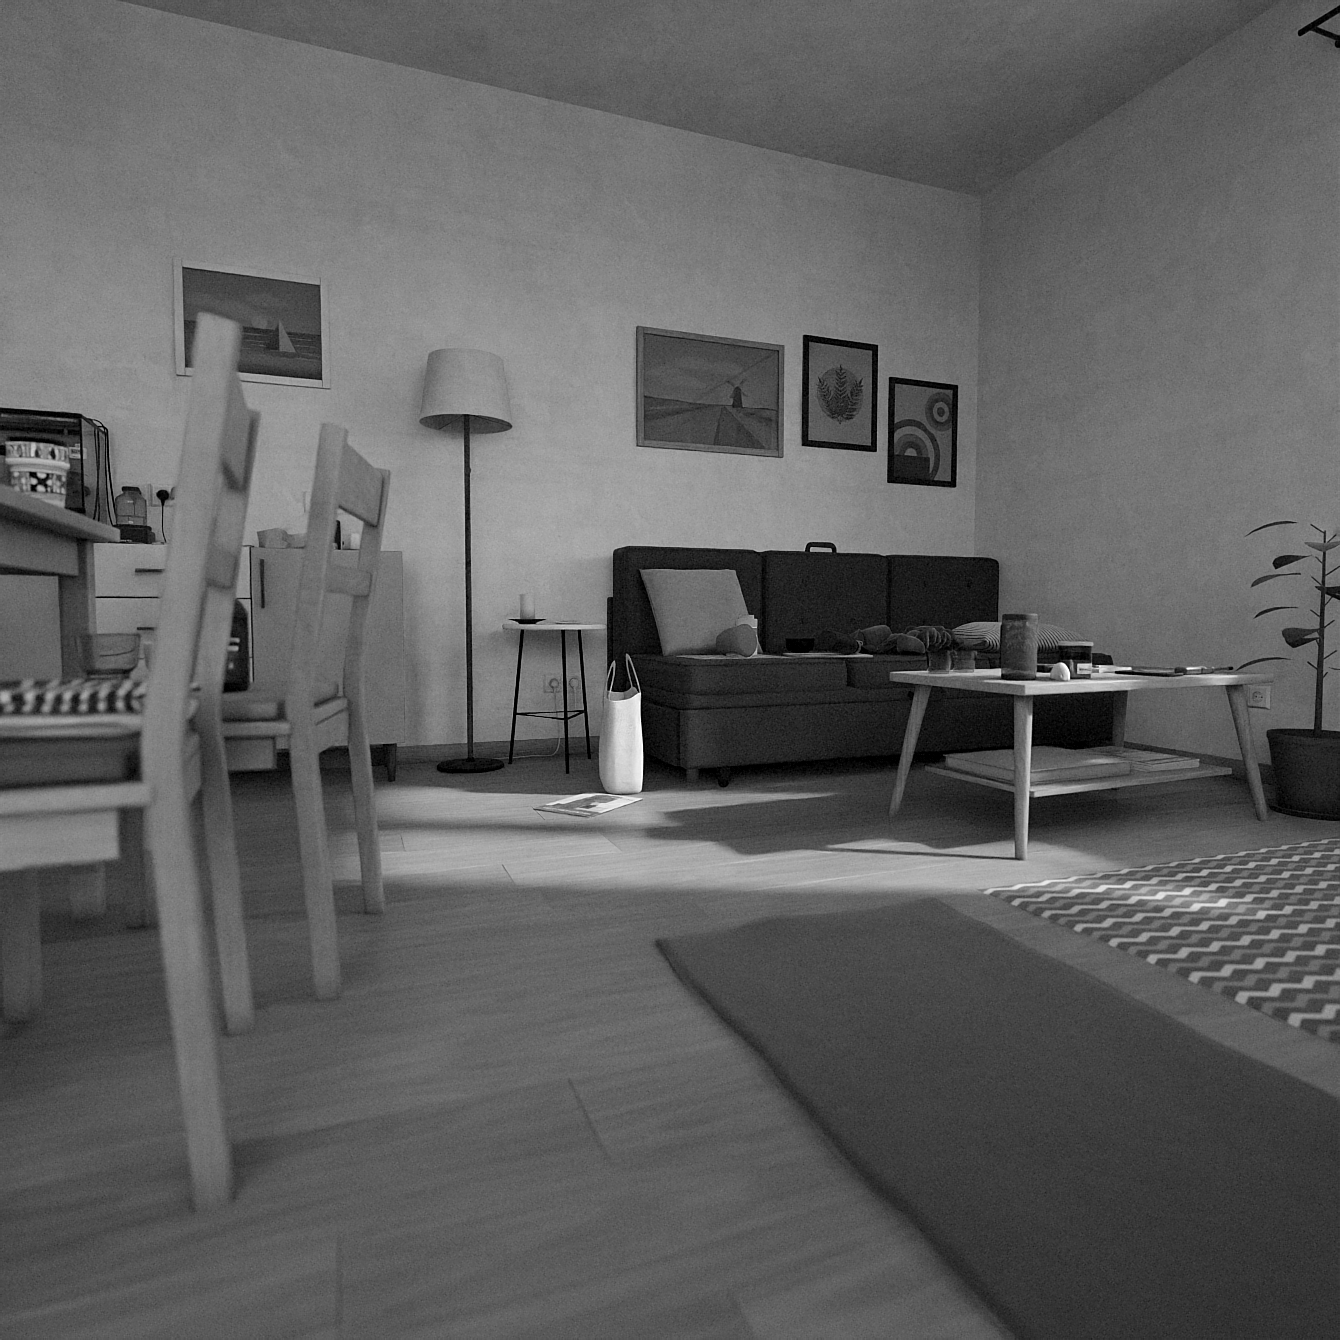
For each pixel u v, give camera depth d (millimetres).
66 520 1356
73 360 2883
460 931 1571
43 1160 910
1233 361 3049
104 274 2903
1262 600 2969
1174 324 3261
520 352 3432
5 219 2796
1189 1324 693
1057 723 3376
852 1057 1109
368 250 3205
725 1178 883
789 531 3923
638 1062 1112
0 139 2781
